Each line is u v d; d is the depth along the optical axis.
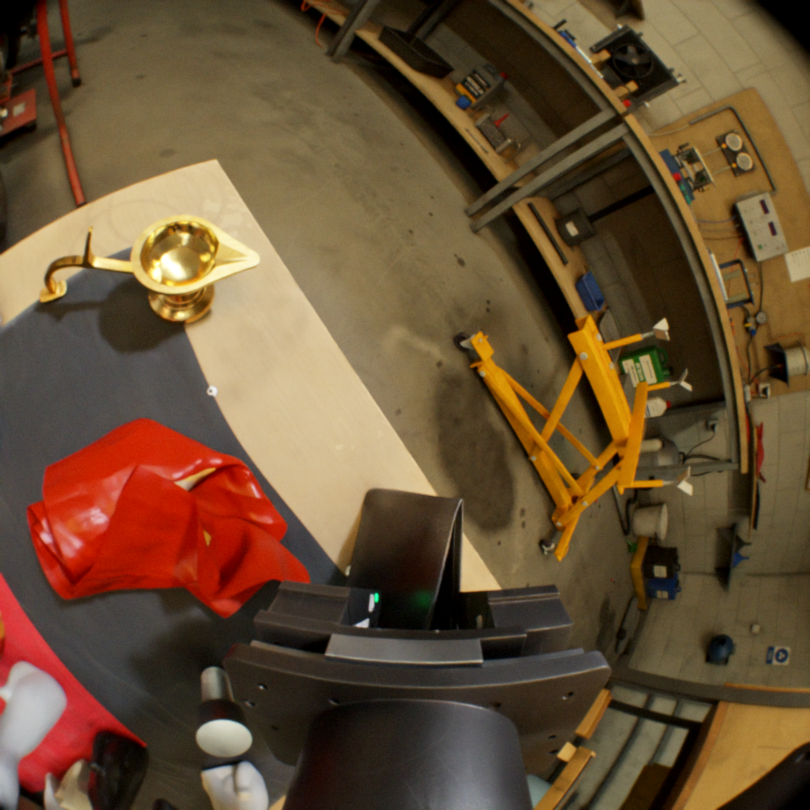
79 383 0.132
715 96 0.429
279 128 0.828
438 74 1.055
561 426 1.119
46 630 0.088
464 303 1.180
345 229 0.927
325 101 0.967
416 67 0.960
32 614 0.085
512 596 0.088
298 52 0.923
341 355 0.238
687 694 0.417
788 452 0.988
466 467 1.055
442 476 0.993
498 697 0.054
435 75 1.060
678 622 1.694
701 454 1.535
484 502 1.082
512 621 0.078
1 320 0.095
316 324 0.230
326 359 0.231
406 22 0.991
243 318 0.199
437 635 0.072
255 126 0.775
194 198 0.182
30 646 0.076
